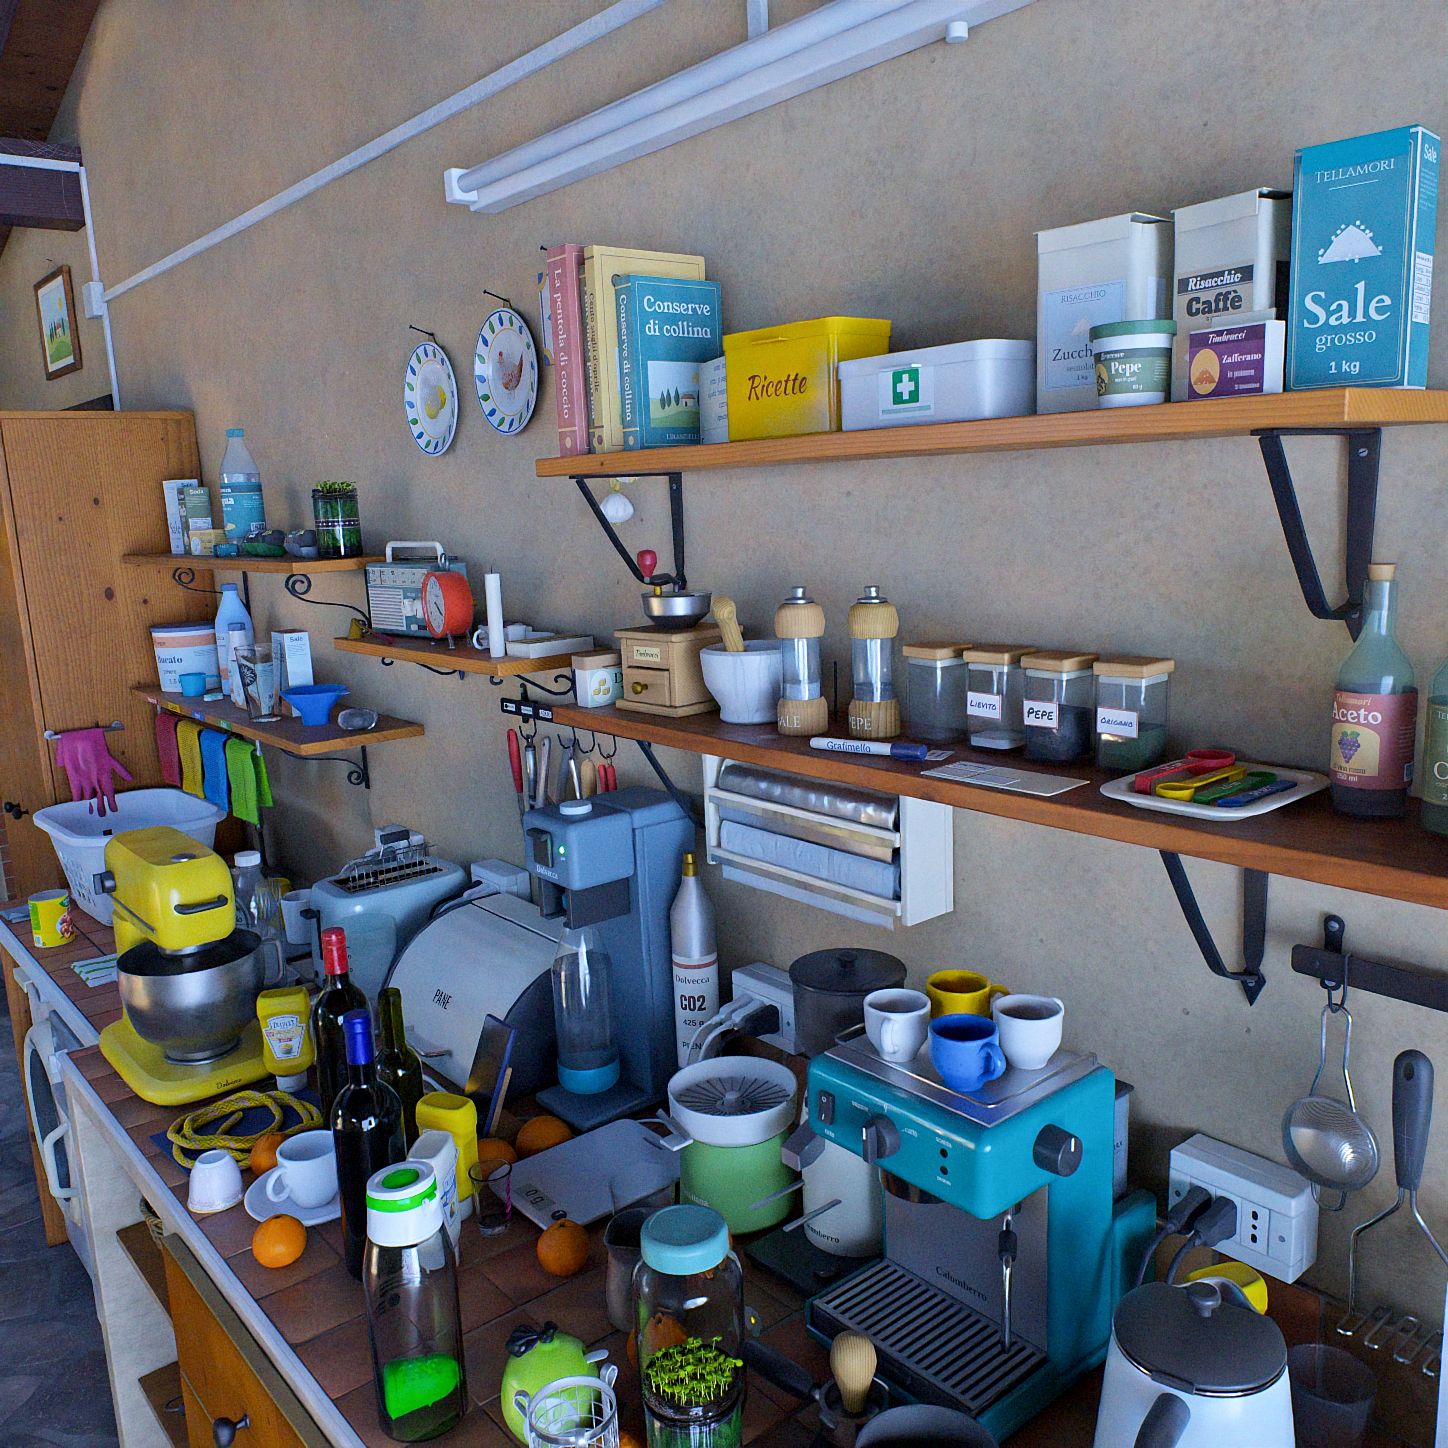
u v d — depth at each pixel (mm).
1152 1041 1236
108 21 3161
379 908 2116
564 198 1777
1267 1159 1159
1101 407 965
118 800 3001
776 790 1510
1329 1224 1122
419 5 1999
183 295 3047
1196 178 1069
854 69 1321
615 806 1679
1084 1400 1150
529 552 1997
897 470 1377
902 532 1386
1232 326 881
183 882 1777
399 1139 1356
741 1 1451
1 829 5067
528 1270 1380
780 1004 1597
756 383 1321
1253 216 928
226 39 2608
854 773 1213
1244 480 1077
